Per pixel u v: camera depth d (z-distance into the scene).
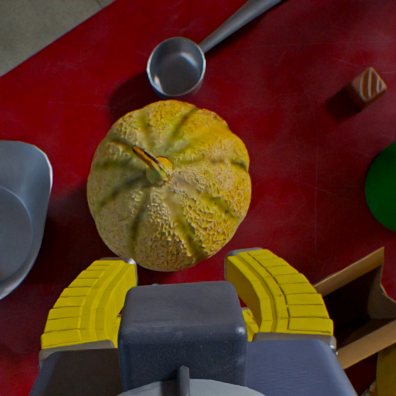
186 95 0.531
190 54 0.543
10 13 1.489
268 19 0.538
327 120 0.537
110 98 0.565
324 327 0.189
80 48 0.565
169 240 0.457
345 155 0.537
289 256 0.551
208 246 0.473
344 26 0.529
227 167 0.446
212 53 0.547
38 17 1.479
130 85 0.561
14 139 0.582
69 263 0.584
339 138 0.537
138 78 0.559
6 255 0.590
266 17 0.538
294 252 0.550
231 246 0.559
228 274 0.272
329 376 0.153
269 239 0.553
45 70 0.572
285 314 0.203
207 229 0.457
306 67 0.536
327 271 0.547
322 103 0.536
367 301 0.484
